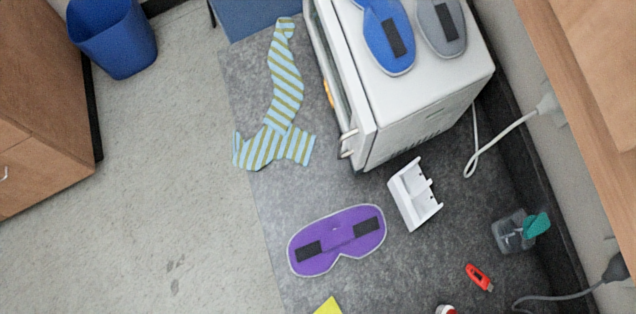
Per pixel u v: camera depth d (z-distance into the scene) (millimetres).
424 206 762
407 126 630
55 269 1515
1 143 1084
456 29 579
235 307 1491
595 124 199
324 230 747
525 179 738
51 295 1489
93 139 1574
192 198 1592
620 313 582
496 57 749
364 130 567
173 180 1610
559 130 628
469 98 665
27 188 1357
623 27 138
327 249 742
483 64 590
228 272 1523
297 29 873
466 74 585
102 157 1617
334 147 808
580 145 215
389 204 781
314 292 741
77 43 1399
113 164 1625
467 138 814
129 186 1602
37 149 1198
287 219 774
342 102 728
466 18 609
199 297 1498
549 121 648
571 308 685
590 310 633
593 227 602
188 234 1557
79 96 1533
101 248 1539
